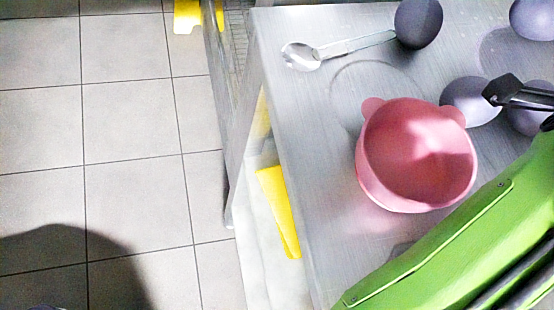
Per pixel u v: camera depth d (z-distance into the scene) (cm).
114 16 160.2
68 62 148.6
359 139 43.7
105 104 143.8
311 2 58.7
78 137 137.2
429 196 45.6
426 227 45.5
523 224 25.3
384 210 45.6
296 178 45.6
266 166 85.6
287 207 79.6
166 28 161.5
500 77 34.4
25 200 126.2
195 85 152.6
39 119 137.8
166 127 143.6
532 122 48.7
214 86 126.4
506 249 25.0
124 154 137.2
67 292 117.3
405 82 53.7
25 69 144.8
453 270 25.4
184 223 130.6
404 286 25.9
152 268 123.5
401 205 41.7
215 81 123.2
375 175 40.8
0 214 123.4
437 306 24.6
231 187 106.8
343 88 51.8
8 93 140.0
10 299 114.4
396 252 43.8
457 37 58.6
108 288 119.3
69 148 135.2
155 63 154.0
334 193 45.5
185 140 142.7
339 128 49.2
